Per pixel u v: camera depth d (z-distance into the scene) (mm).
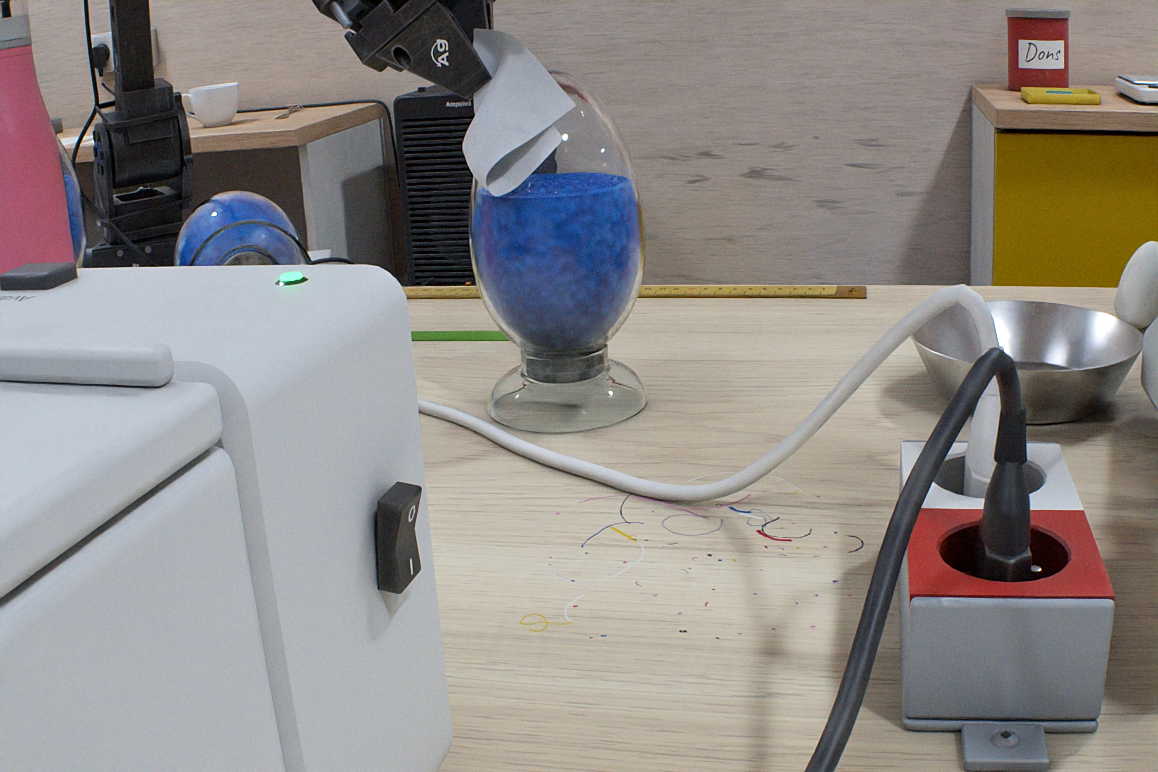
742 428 567
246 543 226
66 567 172
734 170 2296
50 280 292
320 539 249
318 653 248
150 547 191
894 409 577
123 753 183
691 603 413
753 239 2325
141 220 1117
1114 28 2050
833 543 448
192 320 250
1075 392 527
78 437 186
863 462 519
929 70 2156
